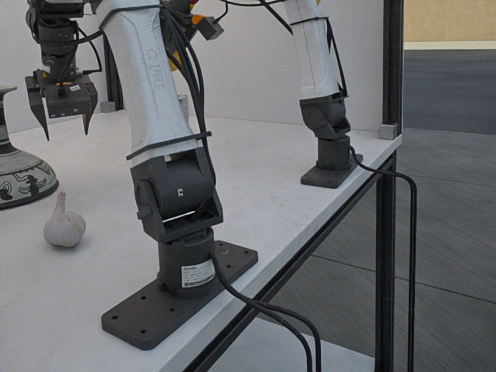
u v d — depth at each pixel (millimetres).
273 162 988
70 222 625
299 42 898
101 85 1676
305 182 841
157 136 498
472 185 3257
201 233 496
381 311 1242
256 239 637
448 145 4293
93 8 563
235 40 1419
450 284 2064
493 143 4297
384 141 1121
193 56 542
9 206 782
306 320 449
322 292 2043
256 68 1394
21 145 1229
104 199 811
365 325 1810
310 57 887
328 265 2267
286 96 1353
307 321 448
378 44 1191
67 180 924
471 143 4328
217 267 488
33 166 840
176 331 451
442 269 2189
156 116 507
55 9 763
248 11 1380
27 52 1420
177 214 500
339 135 882
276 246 615
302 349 1357
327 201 762
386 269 1213
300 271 2223
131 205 779
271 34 1351
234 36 1419
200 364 476
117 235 667
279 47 1343
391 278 1211
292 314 452
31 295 523
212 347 501
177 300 484
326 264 2277
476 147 4190
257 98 1407
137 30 526
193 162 518
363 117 1240
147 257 599
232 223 692
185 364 435
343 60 1247
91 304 501
